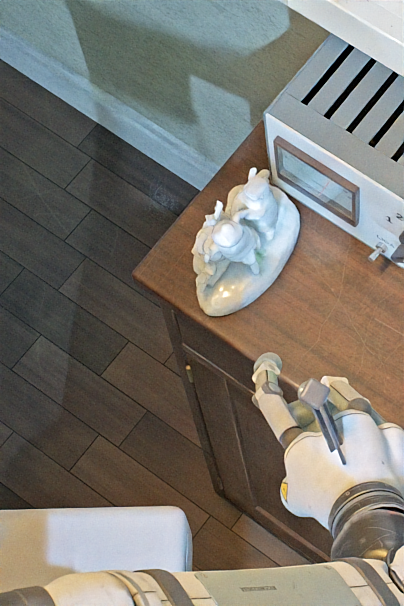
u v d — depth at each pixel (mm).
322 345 1509
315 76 1466
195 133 2397
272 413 1211
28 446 2362
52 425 2376
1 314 2455
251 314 1524
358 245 1554
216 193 1582
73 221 2524
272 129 1465
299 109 1451
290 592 982
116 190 2547
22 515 1328
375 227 1495
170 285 1539
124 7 2185
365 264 1545
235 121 2256
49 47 2507
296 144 1457
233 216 1436
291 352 1506
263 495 2093
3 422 2379
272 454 1871
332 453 1174
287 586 986
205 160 2444
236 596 948
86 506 2321
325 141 1436
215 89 2210
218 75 2164
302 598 983
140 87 2391
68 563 1309
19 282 2479
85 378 2407
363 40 1304
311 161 1454
